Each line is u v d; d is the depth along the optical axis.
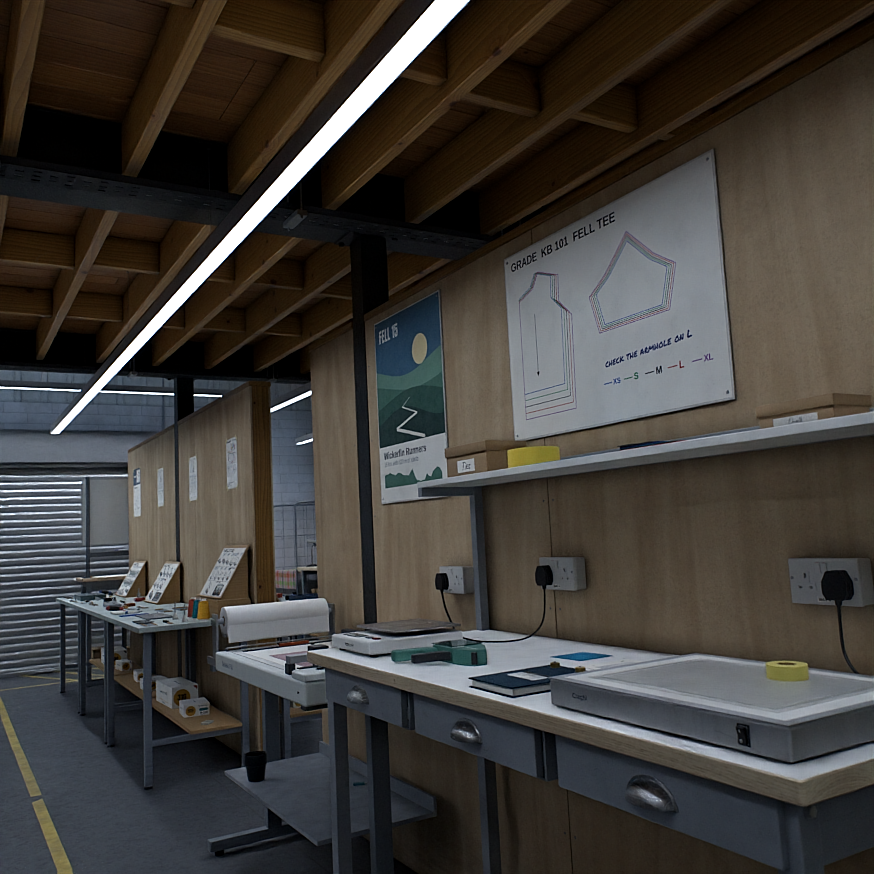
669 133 2.920
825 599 1.567
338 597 3.600
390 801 2.582
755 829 1.067
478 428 2.671
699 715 1.160
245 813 3.759
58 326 4.835
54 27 2.400
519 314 2.476
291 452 10.104
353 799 2.868
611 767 1.296
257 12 2.244
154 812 3.842
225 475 5.068
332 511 3.667
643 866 2.024
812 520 1.642
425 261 4.128
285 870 3.092
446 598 2.828
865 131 1.558
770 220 1.734
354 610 3.459
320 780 3.111
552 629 2.335
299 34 2.301
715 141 1.861
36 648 8.412
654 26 2.287
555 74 2.657
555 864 2.312
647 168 2.040
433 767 2.889
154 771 4.537
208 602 4.637
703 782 1.140
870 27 1.549
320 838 2.514
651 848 2.002
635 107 2.868
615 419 2.116
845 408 1.445
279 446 10.038
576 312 2.252
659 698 1.231
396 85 2.782
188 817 3.746
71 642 8.577
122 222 3.856
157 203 3.067
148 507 6.955
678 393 1.936
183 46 2.188
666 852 1.961
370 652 2.105
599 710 1.336
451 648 1.965
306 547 10.058
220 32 2.209
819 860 1.037
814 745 1.058
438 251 3.744
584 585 2.208
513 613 2.495
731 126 1.823
